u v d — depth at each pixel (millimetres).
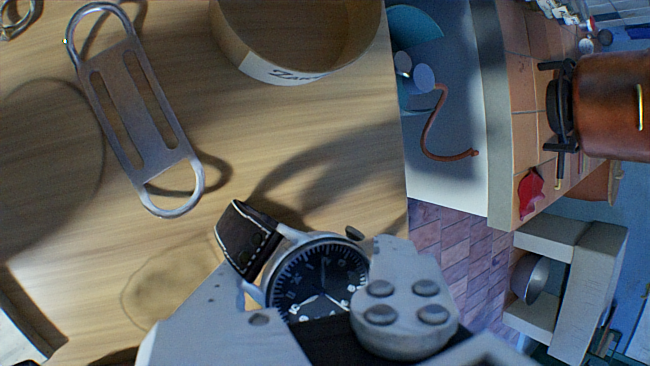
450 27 617
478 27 548
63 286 102
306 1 141
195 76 123
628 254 1246
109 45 102
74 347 104
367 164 170
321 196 159
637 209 1182
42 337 95
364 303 55
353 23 149
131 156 114
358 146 166
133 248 118
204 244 134
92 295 109
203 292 79
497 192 607
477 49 572
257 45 134
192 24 118
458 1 571
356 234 101
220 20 102
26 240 91
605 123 445
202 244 134
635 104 370
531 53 568
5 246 85
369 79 164
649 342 1028
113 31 101
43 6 81
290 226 153
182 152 123
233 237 99
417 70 526
